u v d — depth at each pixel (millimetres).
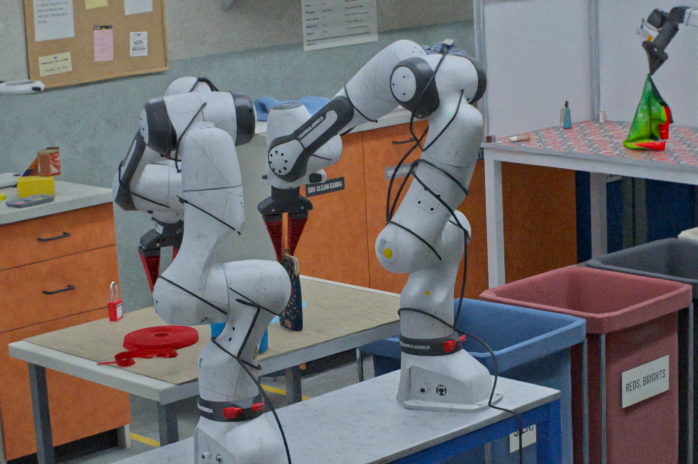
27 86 5718
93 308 5805
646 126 6547
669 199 7392
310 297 4260
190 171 3172
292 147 3678
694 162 6206
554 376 4517
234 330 3230
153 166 3626
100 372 3722
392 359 4522
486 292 4893
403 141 6794
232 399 3236
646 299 4957
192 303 3174
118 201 3613
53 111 6315
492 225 6942
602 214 7384
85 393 5833
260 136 6467
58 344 3951
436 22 7595
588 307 5123
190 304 3174
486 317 4776
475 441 3506
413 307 3584
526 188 7393
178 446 3443
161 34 6584
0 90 5726
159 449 3431
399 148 6841
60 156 6367
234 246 6731
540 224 7490
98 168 6491
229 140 3187
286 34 7020
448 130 3441
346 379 6693
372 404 3647
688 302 4830
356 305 4158
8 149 6208
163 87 6640
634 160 6334
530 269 7488
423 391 3596
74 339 3987
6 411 5625
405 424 3506
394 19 7419
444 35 7640
